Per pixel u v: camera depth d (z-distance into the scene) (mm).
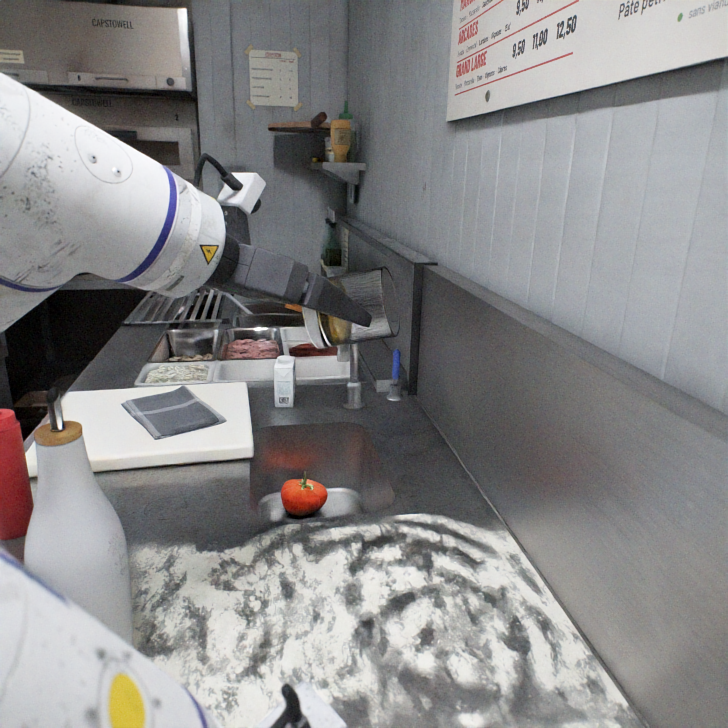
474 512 874
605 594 601
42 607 171
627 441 555
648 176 582
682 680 492
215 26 2234
